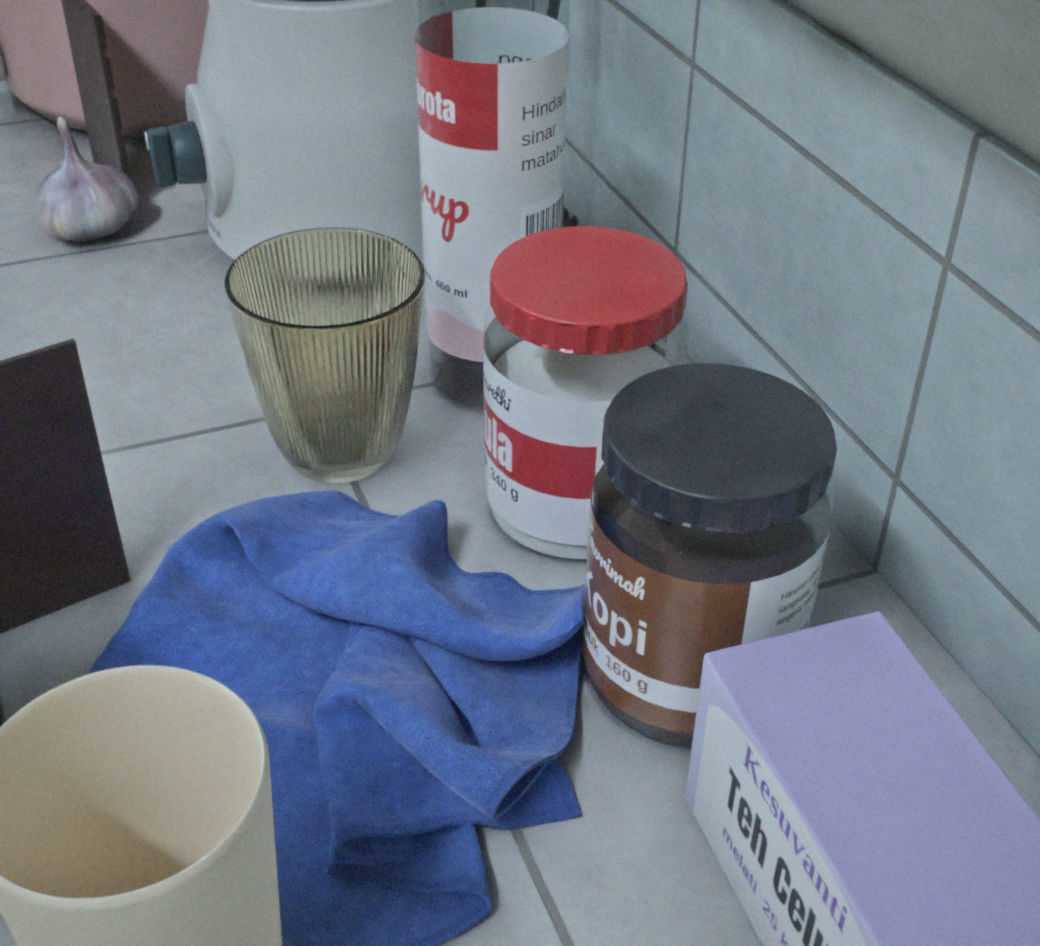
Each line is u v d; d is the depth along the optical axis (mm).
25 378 486
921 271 498
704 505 424
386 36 681
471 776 449
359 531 569
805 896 391
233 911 336
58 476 515
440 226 608
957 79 467
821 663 430
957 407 496
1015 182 440
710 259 656
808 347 587
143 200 835
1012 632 494
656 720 485
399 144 704
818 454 440
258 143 698
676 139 662
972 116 464
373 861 446
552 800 475
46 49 857
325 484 616
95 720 369
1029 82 435
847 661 431
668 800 478
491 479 576
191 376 684
